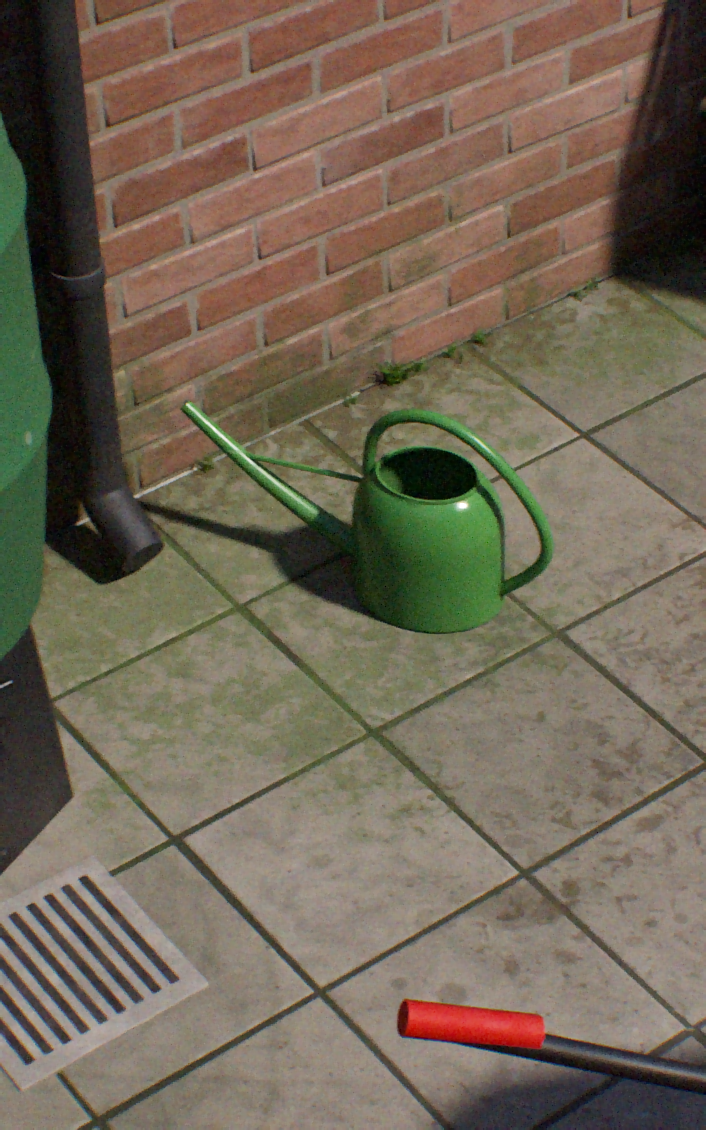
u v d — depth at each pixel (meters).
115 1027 2.944
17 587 2.915
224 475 3.714
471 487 3.468
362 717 3.331
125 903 3.089
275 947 3.040
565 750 3.275
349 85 3.513
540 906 3.076
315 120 3.504
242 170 3.473
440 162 3.701
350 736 3.305
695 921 3.053
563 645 3.424
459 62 3.616
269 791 3.235
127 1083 2.888
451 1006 2.273
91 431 3.420
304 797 3.223
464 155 3.724
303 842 3.164
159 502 3.670
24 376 2.767
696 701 3.337
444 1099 2.861
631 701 3.340
